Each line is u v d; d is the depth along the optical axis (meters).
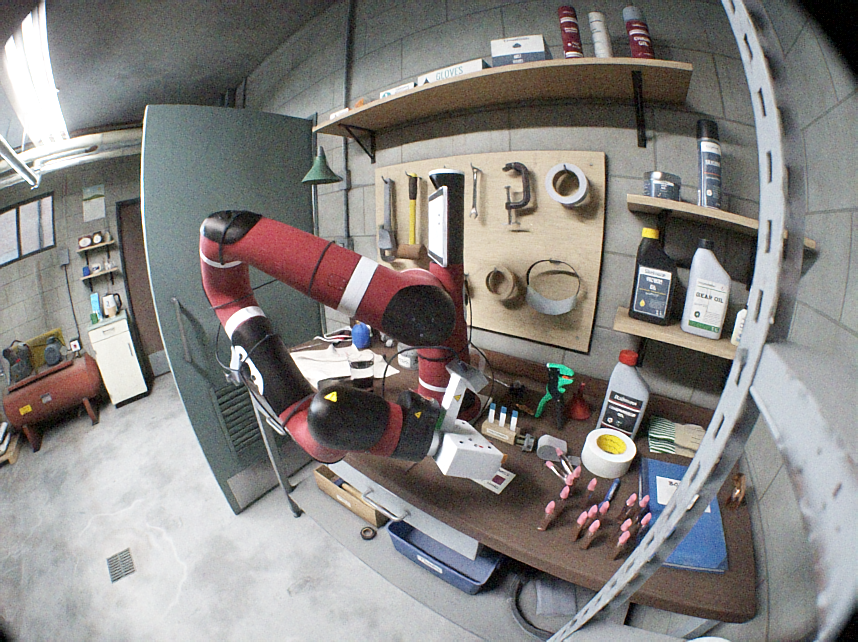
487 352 1.107
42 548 0.561
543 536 0.462
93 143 0.927
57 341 1.576
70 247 1.622
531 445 0.672
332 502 1.329
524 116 0.769
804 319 0.334
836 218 0.174
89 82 0.684
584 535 0.417
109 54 0.583
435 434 0.464
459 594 0.898
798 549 0.156
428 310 0.522
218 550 1.129
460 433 0.491
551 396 0.759
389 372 1.082
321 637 0.823
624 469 0.563
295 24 1.109
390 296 0.501
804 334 0.331
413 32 0.840
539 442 0.673
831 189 0.166
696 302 0.544
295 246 0.464
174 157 0.818
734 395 0.116
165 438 1.876
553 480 0.592
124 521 1.080
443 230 0.579
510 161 0.836
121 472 1.426
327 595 1.020
